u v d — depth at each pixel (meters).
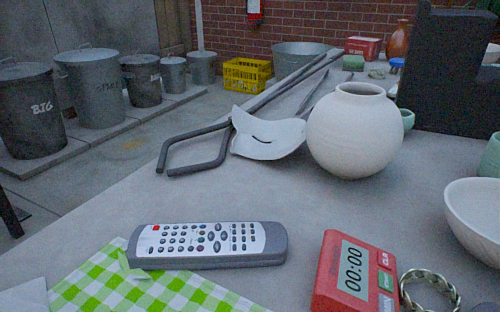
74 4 2.387
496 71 0.569
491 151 0.433
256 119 0.624
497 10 2.065
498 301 0.297
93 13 2.536
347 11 2.775
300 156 0.534
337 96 0.432
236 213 0.406
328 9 2.841
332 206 0.418
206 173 0.488
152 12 3.058
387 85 0.881
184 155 0.537
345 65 1.005
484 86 0.546
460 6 2.393
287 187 0.456
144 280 0.315
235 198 0.433
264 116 0.686
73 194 1.704
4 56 2.072
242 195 0.439
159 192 0.445
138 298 0.298
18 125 1.810
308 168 0.501
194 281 0.315
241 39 3.383
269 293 0.304
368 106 0.409
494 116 0.562
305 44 3.009
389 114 0.410
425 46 0.551
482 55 0.526
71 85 2.148
